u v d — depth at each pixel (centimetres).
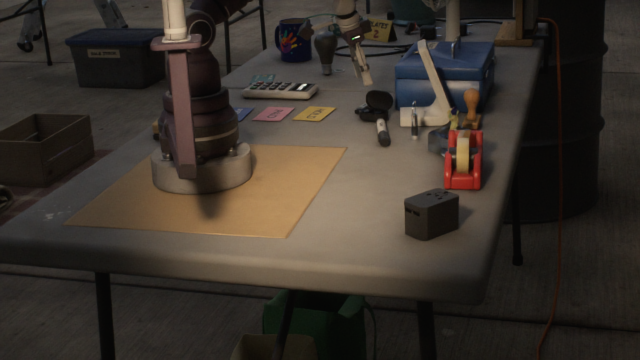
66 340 260.7
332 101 204.6
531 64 228.0
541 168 317.1
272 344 198.7
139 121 469.6
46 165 378.0
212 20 152.8
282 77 227.9
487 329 255.0
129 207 149.6
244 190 154.4
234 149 157.1
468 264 123.6
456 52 201.2
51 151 381.3
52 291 290.7
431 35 260.9
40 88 547.6
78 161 401.9
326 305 235.9
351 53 184.5
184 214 145.5
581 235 310.8
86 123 407.4
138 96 517.7
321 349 208.0
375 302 273.4
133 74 530.5
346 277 125.2
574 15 304.6
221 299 280.1
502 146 169.4
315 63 240.5
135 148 179.3
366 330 258.0
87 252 136.1
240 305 275.8
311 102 204.6
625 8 697.9
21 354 254.4
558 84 259.2
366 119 188.0
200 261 131.0
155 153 160.1
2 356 253.8
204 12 151.7
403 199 147.0
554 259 294.5
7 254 140.4
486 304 268.6
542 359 238.8
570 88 311.6
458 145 150.2
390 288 123.8
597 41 315.8
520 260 291.2
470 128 178.6
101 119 476.7
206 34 151.4
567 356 239.5
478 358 241.0
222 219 142.8
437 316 263.4
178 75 120.1
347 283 125.4
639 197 340.0
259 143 178.4
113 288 290.7
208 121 152.6
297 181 157.2
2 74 588.7
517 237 289.3
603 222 320.1
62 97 524.4
